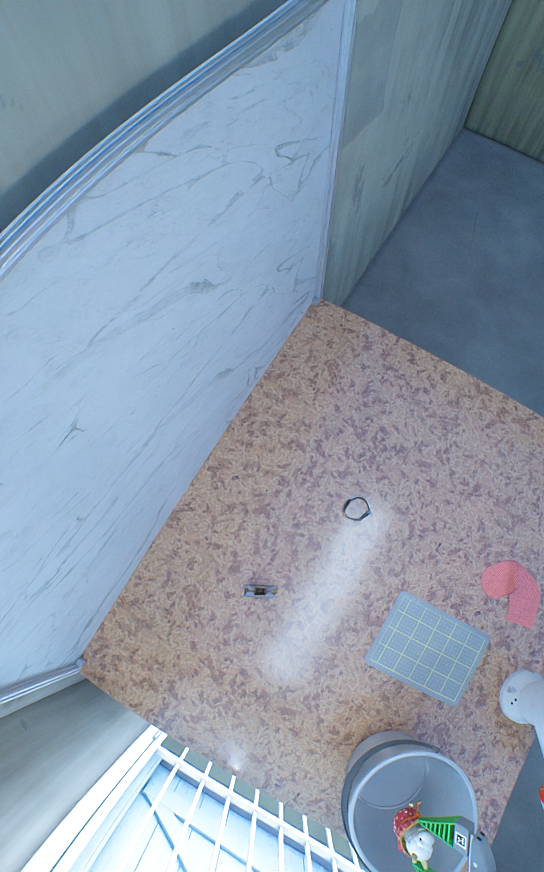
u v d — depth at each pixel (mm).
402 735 943
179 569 1140
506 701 984
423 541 1163
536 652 1052
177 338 736
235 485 1216
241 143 574
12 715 1019
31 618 713
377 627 1090
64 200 349
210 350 889
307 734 998
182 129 453
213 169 555
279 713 1017
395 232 2494
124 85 436
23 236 331
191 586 1126
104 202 418
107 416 657
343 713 1016
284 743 990
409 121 1573
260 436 1262
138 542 1064
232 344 981
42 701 1179
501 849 1458
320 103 703
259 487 1214
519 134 2720
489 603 1103
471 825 563
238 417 1281
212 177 565
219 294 791
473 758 964
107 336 556
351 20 595
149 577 1132
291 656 1067
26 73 339
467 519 1181
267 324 1126
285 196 807
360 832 774
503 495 1202
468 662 1050
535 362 2207
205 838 1257
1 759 853
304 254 1095
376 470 1229
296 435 1263
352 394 1305
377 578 1132
